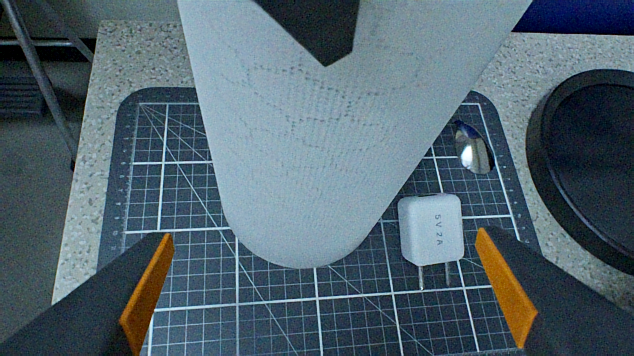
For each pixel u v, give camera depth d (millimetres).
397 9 85
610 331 77
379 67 101
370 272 282
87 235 271
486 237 104
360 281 279
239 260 274
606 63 401
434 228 267
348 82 106
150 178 290
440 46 98
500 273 96
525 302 85
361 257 286
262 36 100
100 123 305
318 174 152
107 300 85
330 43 71
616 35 421
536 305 84
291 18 51
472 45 104
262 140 142
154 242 103
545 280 90
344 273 279
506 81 374
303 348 256
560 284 88
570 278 90
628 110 357
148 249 100
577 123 343
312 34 61
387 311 273
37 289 1087
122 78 324
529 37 402
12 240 1131
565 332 77
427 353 265
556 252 309
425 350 265
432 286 283
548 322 80
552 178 310
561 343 75
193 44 130
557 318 80
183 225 279
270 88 115
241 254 276
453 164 327
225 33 107
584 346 74
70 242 268
